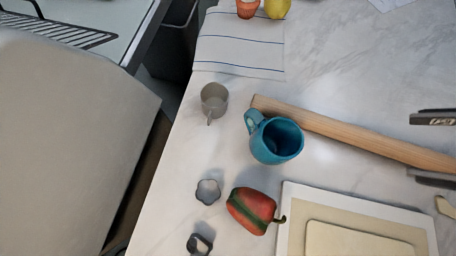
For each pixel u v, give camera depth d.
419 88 0.440
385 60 0.470
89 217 0.337
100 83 0.281
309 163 0.383
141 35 0.479
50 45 0.197
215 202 0.359
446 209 0.344
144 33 0.485
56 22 0.409
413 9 0.532
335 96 0.436
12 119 0.179
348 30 0.508
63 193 0.264
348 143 0.377
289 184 0.357
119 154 0.383
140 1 0.518
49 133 0.220
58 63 0.210
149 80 1.456
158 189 0.369
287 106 0.381
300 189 0.354
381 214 0.337
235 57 0.480
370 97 0.434
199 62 0.476
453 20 0.514
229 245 0.334
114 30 0.482
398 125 0.409
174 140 0.405
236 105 0.432
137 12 0.503
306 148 0.394
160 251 0.332
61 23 0.408
